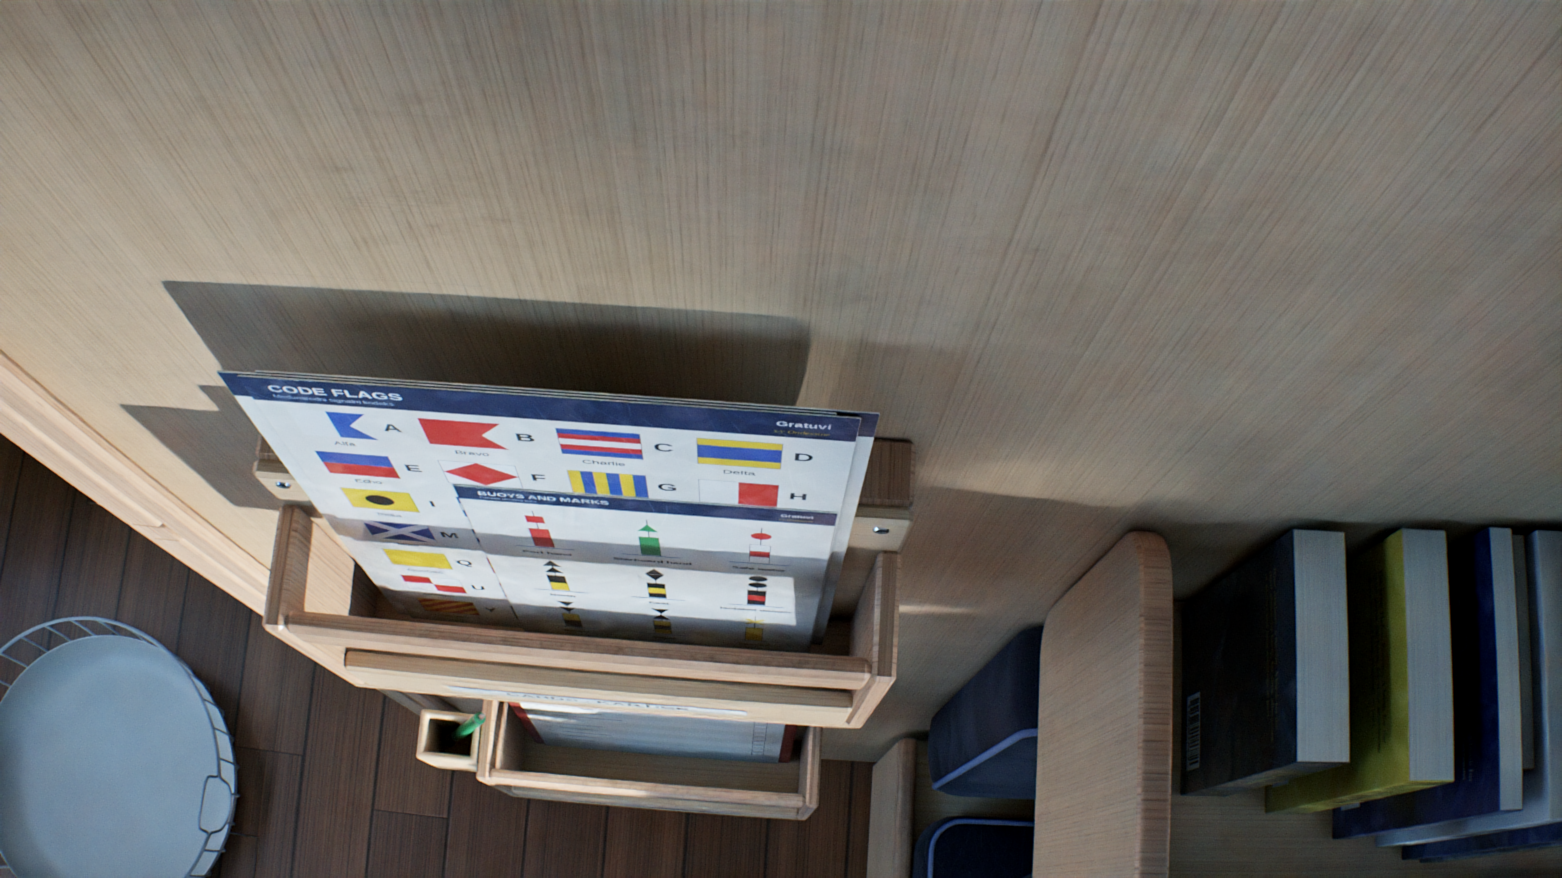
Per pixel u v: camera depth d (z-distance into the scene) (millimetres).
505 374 531
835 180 375
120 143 371
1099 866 658
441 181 388
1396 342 444
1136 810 606
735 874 1708
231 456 663
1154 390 502
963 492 636
